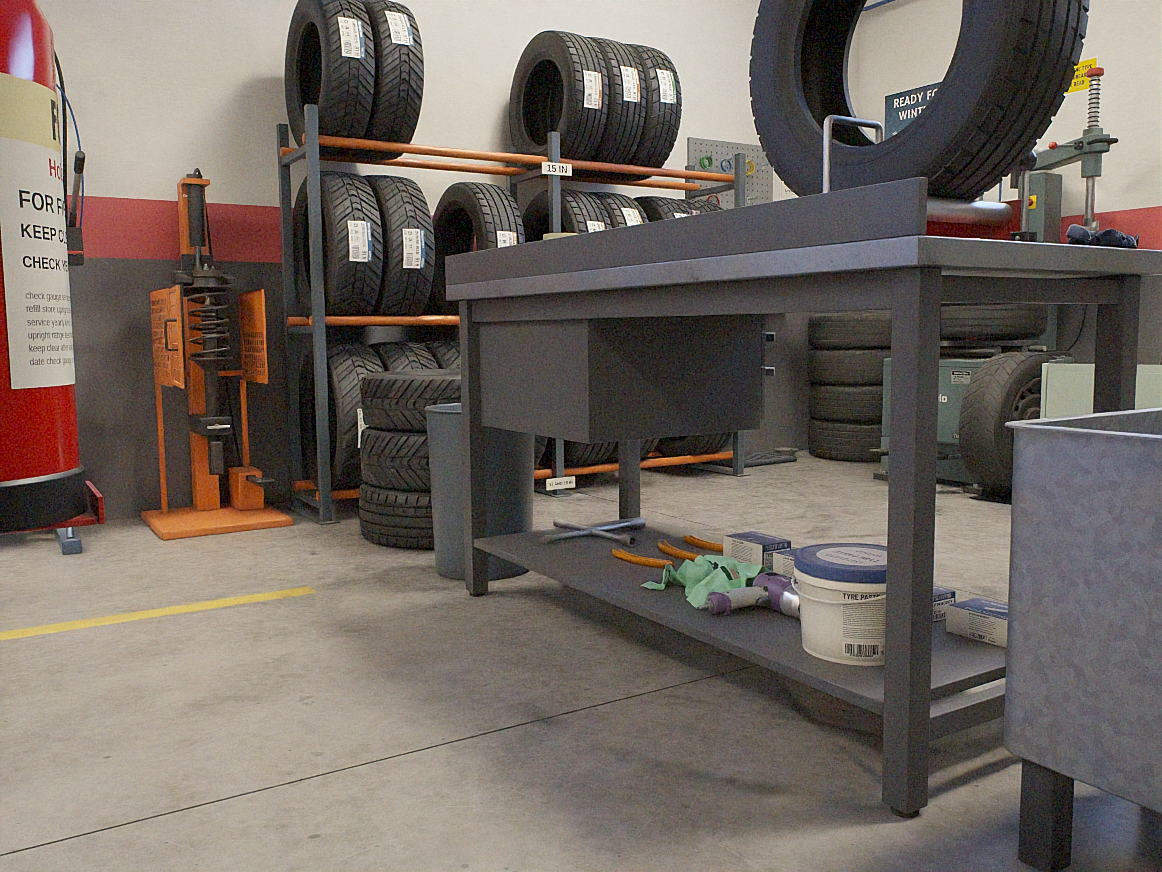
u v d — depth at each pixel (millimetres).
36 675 2172
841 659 1697
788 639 1832
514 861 1390
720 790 1597
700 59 5373
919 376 1422
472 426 2721
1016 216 1770
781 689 2040
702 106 5406
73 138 3807
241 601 2754
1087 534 1236
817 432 5609
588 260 2091
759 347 2512
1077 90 4856
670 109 4486
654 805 1549
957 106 1578
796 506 4127
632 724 1868
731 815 1514
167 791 1614
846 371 5407
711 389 2439
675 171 4694
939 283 1429
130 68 3893
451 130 4634
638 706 1956
